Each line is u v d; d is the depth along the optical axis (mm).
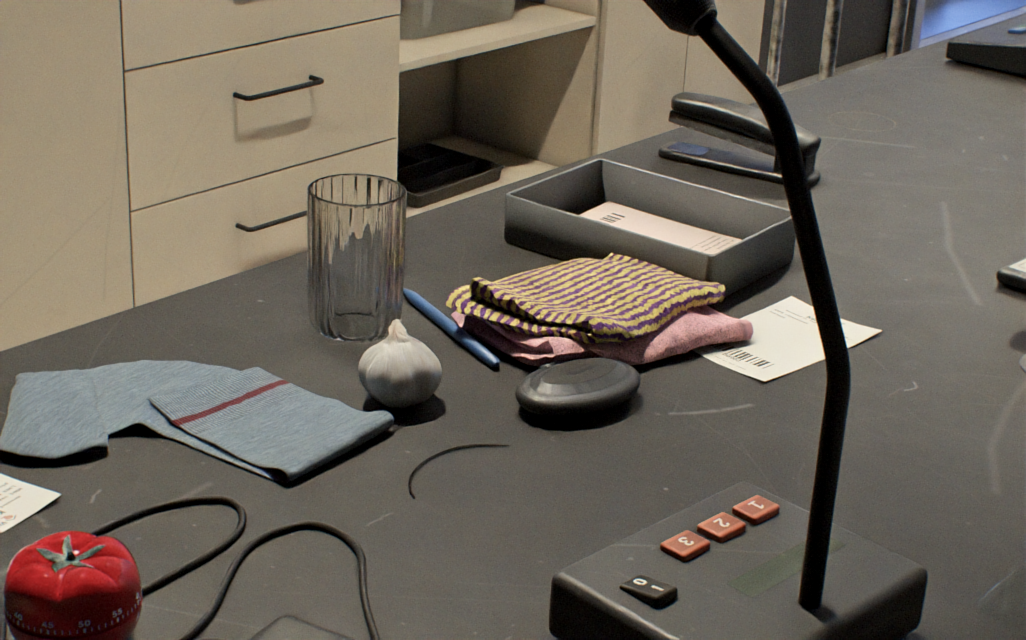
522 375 1114
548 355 1098
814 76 5430
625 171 1402
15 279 2759
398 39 3277
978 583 902
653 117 4015
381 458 1001
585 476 991
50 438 984
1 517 920
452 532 926
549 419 1057
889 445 1045
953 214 1447
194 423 1021
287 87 3043
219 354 1123
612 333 1099
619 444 1030
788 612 795
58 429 990
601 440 1034
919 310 1247
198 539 908
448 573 888
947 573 910
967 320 1234
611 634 796
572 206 1401
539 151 3985
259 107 3054
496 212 1401
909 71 1883
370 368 1044
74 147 2772
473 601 865
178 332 1153
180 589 863
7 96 2648
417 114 4033
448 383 1098
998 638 855
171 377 1083
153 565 883
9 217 2716
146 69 2837
